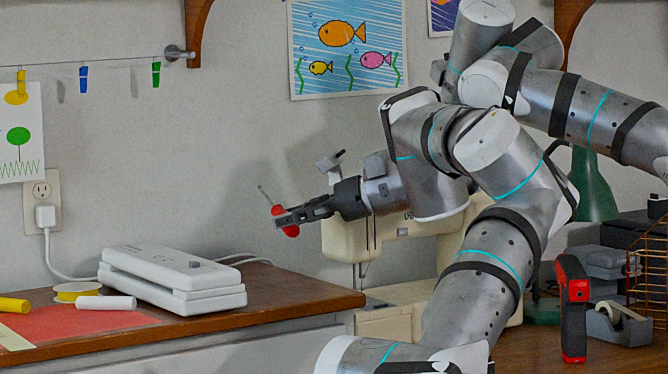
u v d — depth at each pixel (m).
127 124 2.856
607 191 2.980
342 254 2.868
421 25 3.182
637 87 3.518
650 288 3.209
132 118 2.860
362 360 1.983
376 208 2.680
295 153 3.055
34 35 2.741
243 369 2.555
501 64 2.535
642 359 2.789
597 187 2.970
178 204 2.930
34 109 2.678
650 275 3.205
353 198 2.692
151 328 2.447
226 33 2.944
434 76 2.769
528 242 2.099
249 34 2.971
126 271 2.687
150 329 2.445
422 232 2.949
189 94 2.917
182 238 2.942
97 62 2.811
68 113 2.791
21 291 2.745
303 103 3.052
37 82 2.675
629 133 2.434
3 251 2.754
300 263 3.089
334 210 2.703
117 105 2.841
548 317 3.065
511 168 2.167
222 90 2.953
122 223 2.872
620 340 2.891
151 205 2.900
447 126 2.318
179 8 2.886
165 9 2.871
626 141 2.438
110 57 2.823
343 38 3.084
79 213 2.824
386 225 2.900
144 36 2.854
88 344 2.388
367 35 3.113
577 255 3.244
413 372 1.933
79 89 2.798
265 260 2.924
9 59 2.721
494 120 2.174
